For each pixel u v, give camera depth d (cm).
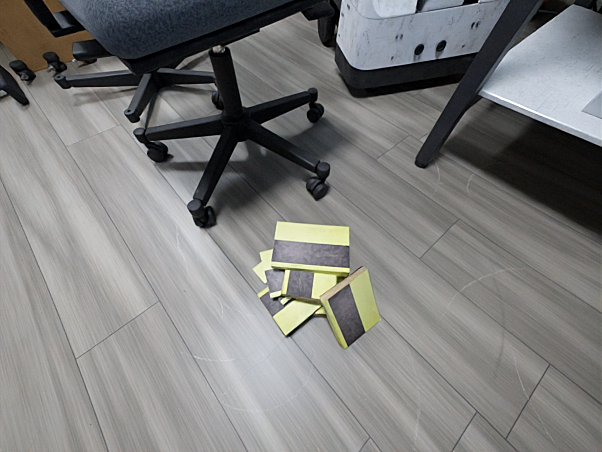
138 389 48.7
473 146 80.6
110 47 27.3
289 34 118.6
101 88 97.7
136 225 67.1
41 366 51.0
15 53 96.3
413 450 43.9
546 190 71.5
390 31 74.9
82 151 81.0
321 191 67.5
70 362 51.2
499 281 58.6
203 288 58.4
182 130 69.4
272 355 51.3
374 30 74.0
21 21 92.4
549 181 73.1
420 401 47.3
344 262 48.4
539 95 54.8
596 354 51.3
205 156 79.6
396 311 55.4
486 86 57.0
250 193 72.0
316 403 47.2
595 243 63.3
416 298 56.8
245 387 48.6
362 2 71.2
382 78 87.4
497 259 61.3
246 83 99.4
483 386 48.5
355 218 67.5
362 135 83.8
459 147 80.5
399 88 96.7
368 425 45.6
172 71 92.5
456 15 75.7
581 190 71.3
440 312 55.2
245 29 34.9
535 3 41.9
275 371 49.9
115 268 61.0
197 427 45.7
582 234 64.5
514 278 58.9
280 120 88.0
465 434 45.0
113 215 68.7
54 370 50.6
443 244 63.4
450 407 46.9
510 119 86.6
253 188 72.9
